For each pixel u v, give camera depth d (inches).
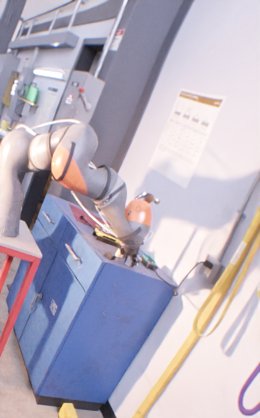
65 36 139.54
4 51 273.01
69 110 87.80
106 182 50.22
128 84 89.25
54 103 153.62
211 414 58.41
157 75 85.04
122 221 52.98
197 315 56.63
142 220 53.59
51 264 81.27
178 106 77.37
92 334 72.18
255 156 55.84
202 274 63.87
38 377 77.96
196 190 70.32
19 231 72.59
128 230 53.49
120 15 77.97
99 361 77.18
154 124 86.16
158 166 83.01
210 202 66.22
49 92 161.89
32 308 86.95
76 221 79.21
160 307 72.62
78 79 85.62
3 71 226.47
